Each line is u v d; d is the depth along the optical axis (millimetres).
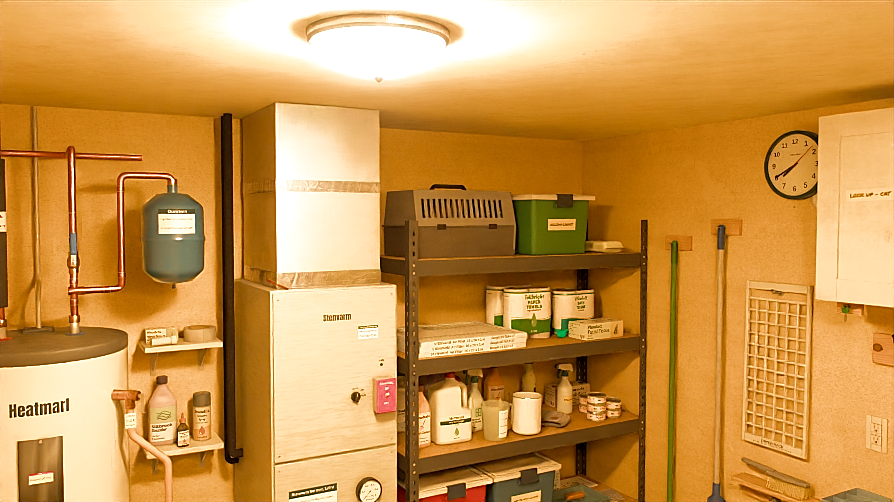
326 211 2524
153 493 2756
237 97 2346
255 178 2667
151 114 2708
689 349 3118
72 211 2274
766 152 2770
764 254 2786
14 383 2015
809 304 2600
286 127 2445
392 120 2910
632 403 3427
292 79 2037
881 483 2412
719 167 2963
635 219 3387
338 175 2541
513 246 3045
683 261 3138
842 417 2525
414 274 2736
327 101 2428
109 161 2644
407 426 2766
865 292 2164
